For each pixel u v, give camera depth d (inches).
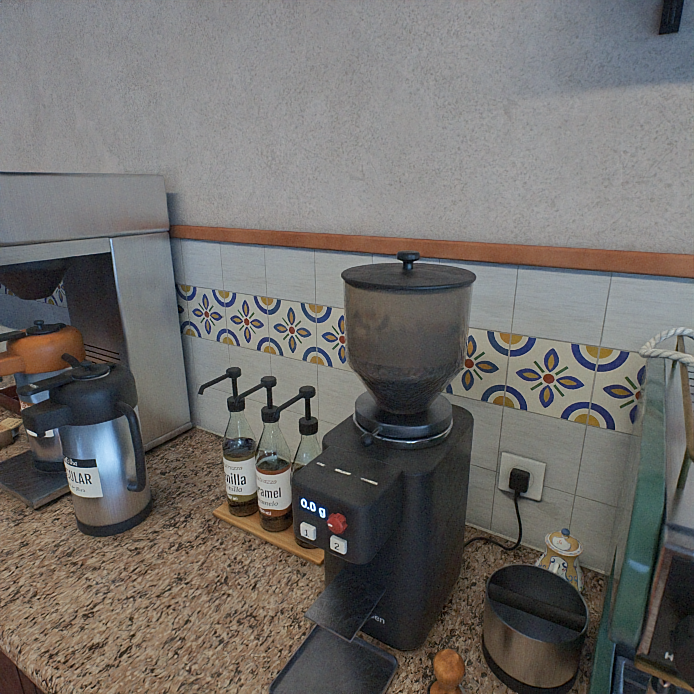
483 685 28.66
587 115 30.10
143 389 51.36
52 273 43.37
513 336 35.73
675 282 29.59
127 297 48.03
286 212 44.26
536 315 34.48
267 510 39.85
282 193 43.93
